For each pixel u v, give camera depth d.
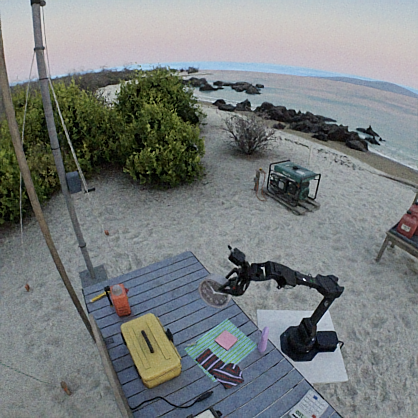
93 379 1.494
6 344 1.596
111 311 1.177
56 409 1.265
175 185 3.842
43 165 3.499
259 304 2.137
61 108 3.865
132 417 0.710
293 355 1.101
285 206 3.594
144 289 1.315
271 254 2.706
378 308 2.030
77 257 2.569
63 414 1.247
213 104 13.883
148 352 0.899
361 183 4.440
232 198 3.757
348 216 3.402
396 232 2.312
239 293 0.813
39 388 1.362
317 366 1.050
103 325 1.104
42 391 1.349
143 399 0.827
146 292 1.298
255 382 0.902
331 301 0.965
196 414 0.733
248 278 0.850
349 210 3.549
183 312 1.200
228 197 3.780
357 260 2.607
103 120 4.694
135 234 2.960
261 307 2.109
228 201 3.677
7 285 2.129
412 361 1.536
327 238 2.956
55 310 1.961
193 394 0.858
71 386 1.424
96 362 1.609
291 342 1.120
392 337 1.754
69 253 2.616
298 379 0.902
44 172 3.519
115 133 4.639
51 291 2.137
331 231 3.082
